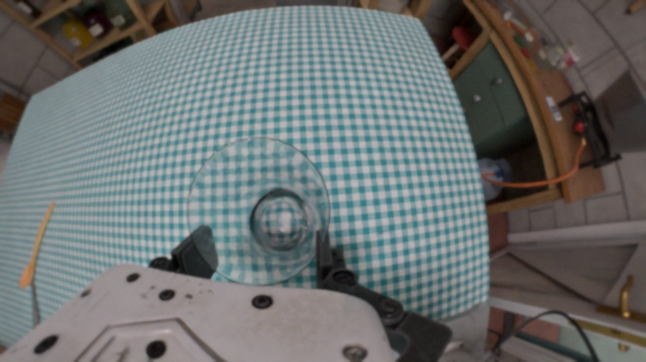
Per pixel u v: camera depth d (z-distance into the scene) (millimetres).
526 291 478
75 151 238
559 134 436
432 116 318
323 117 297
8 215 167
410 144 302
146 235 235
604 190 446
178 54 304
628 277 158
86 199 225
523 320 1069
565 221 709
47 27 435
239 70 303
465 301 259
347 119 300
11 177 186
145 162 256
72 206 216
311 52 323
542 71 517
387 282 258
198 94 288
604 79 385
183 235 244
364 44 339
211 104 286
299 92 303
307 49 324
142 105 275
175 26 1114
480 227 287
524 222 1061
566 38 505
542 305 329
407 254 268
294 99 299
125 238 227
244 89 296
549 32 591
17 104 323
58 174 220
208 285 51
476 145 968
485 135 868
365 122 302
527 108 561
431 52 358
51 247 186
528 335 926
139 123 268
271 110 292
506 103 689
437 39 1558
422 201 286
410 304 253
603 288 226
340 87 311
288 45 323
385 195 282
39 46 429
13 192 182
